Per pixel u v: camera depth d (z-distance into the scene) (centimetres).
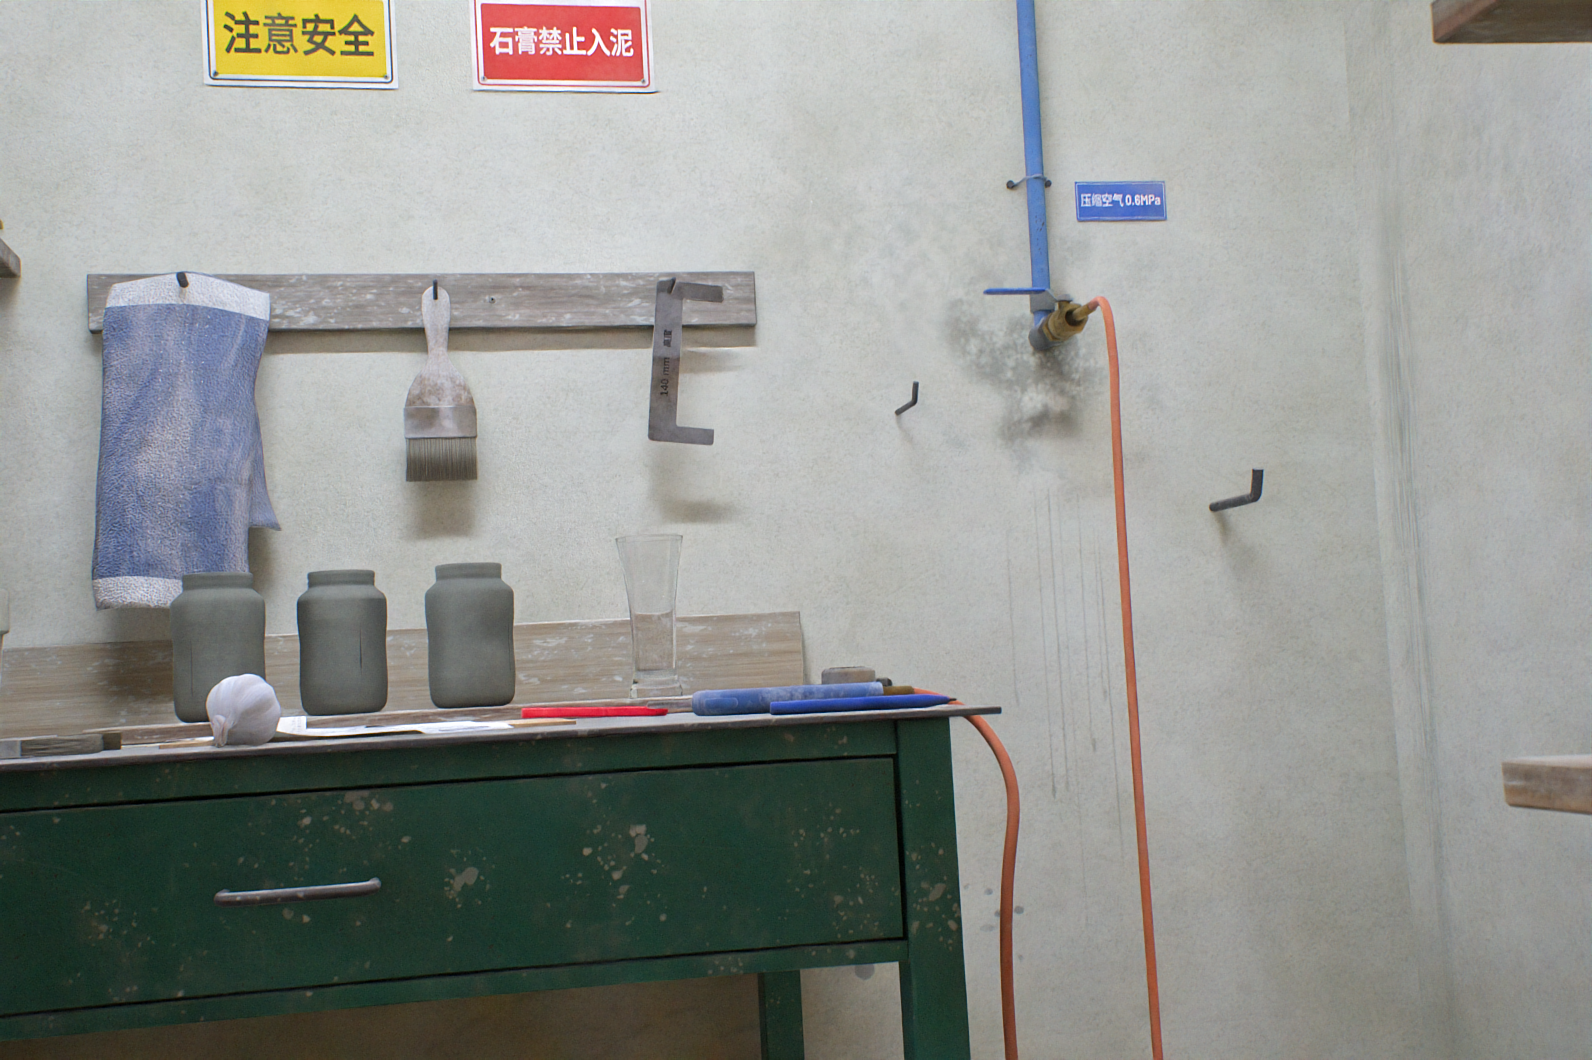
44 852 120.1
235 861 122.1
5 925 119.4
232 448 186.5
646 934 126.5
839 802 129.8
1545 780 56.6
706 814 128.0
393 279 196.3
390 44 200.1
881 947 129.7
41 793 120.7
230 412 187.0
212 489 184.9
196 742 133.7
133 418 184.7
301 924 122.5
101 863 120.7
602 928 126.0
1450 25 59.5
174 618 168.6
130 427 184.6
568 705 165.6
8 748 127.3
